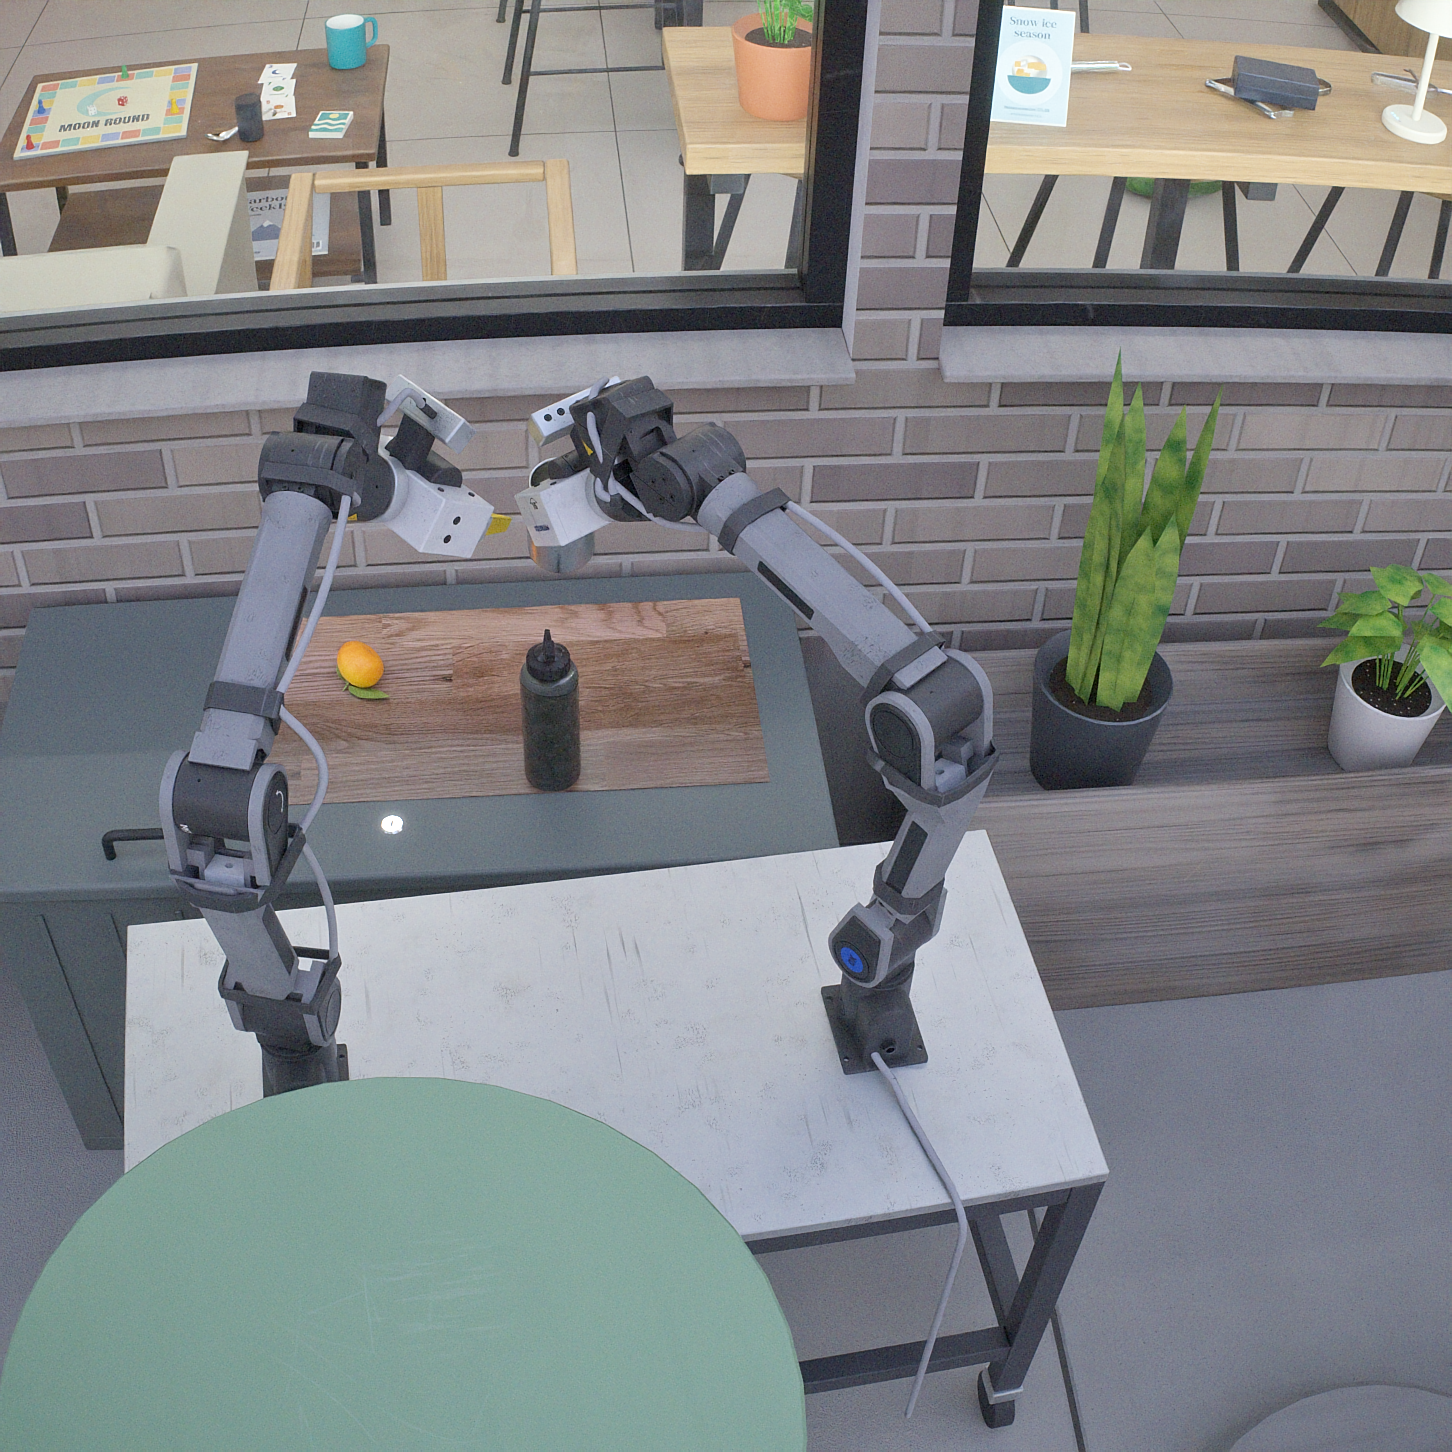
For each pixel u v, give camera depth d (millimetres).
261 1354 1271
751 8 4729
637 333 2062
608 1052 1677
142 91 3395
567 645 2111
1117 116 2162
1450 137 2203
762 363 2024
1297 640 2315
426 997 1715
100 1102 2125
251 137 3228
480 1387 1262
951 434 2126
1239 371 2054
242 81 3434
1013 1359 1853
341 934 1765
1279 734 2318
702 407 2068
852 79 1863
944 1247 2146
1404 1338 2039
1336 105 2241
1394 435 2178
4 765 1952
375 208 3883
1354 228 3992
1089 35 2347
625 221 3850
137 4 4781
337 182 2512
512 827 1912
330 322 2015
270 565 1381
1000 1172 1591
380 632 2119
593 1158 1408
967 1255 2138
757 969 1751
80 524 2091
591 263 3720
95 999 1983
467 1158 1404
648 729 2018
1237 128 2162
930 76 1798
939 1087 1656
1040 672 2159
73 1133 2215
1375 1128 2265
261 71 3467
